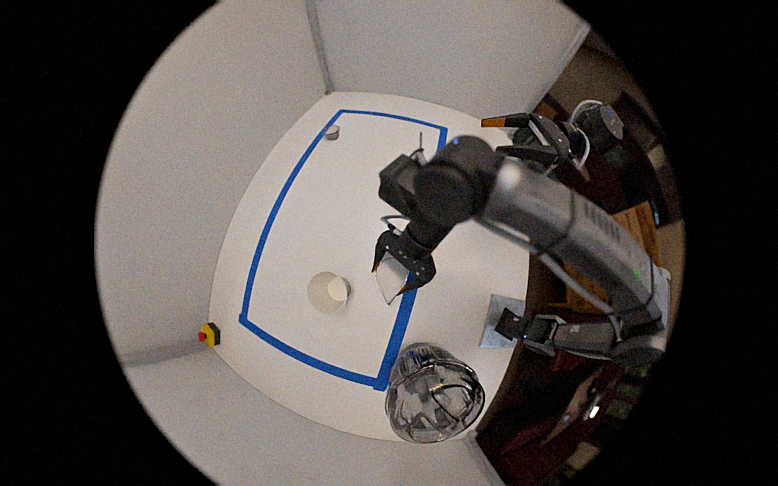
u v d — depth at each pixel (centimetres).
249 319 30.1
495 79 31.6
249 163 37.4
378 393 27.7
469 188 8.3
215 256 32.3
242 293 31.7
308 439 15.5
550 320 18.0
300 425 19.3
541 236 6.7
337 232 37.5
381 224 38.5
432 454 16.4
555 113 90.3
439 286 35.3
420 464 12.8
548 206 5.6
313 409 24.5
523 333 22.9
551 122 11.0
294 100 41.5
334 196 40.0
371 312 33.2
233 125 23.4
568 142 9.4
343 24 18.9
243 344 27.6
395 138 46.8
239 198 38.5
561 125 9.5
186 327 16.5
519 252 38.4
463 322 33.2
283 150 44.8
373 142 45.8
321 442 16.1
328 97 55.7
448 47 25.9
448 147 9.2
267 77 22.8
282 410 21.6
